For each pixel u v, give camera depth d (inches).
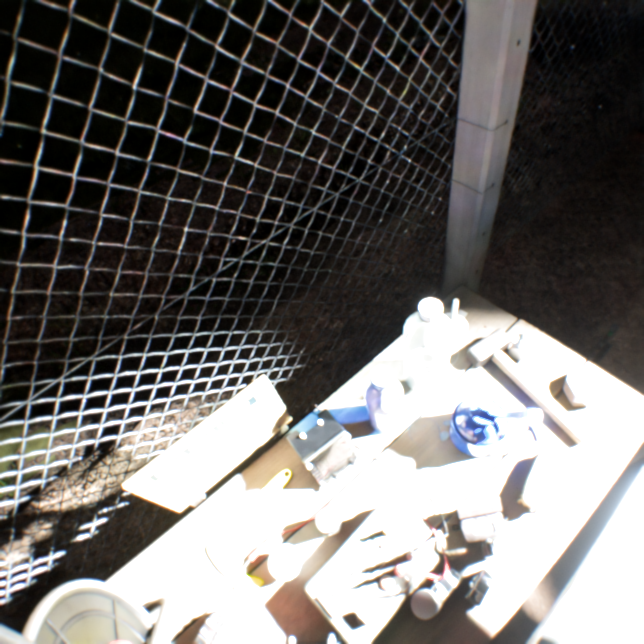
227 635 24.08
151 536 51.48
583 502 25.47
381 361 34.87
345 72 126.34
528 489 25.15
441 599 22.71
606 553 22.38
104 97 154.12
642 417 28.10
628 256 67.17
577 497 25.73
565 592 22.39
